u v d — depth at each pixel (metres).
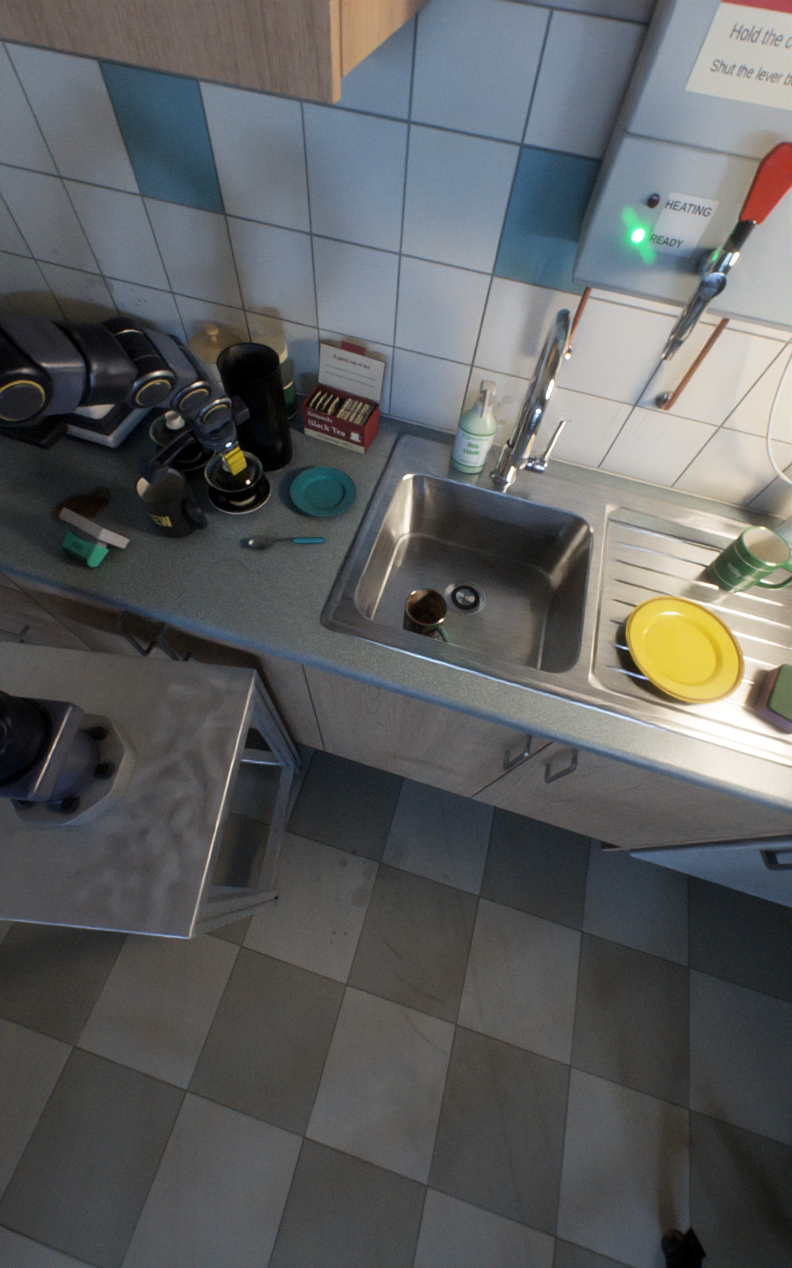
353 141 0.660
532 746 0.848
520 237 0.697
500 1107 1.182
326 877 1.395
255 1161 1.111
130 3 0.379
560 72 0.554
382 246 0.758
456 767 1.131
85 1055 1.179
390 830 1.466
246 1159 1.112
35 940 1.282
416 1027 1.245
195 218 0.804
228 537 0.851
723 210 0.485
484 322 0.811
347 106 0.631
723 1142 1.177
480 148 0.629
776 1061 1.259
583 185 0.630
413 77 0.593
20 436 0.867
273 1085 1.175
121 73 0.670
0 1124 1.114
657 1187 1.132
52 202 0.851
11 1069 1.159
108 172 0.783
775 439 0.837
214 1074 1.178
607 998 1.300
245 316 0.932
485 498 0.958
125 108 0.703
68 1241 1.036
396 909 1.368
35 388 0.309
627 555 0.893
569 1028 1.264
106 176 0.789
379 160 0.669
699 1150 1.167
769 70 0.405
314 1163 1.115
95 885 0.671
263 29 0.370
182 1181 1.088
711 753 0.718
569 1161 1.144
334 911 1.356
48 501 0.863
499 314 0.793
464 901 1.388
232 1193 1.085
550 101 0.575
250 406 0.793
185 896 0.671
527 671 0.760
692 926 1.394
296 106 0.646
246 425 0.829
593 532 0.907
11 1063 1.164
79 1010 1.219
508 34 0.541
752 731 0.739
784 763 0.714
